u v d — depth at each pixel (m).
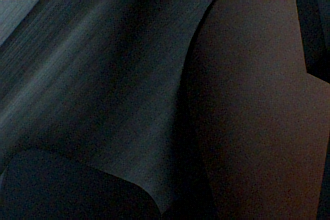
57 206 0.094
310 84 0.126
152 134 0.187
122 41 0.163
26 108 0.165
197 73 0.164
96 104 0.173
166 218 0.225
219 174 0.149
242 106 0.141
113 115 0.177
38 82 0.162
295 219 0.118
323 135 0.118
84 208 0.096
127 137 0.184
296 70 0.130
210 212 0.220
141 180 0.197
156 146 0.190
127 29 0.161
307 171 0.119
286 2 0.140
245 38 0.146
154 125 0.185
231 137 0.143
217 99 0.151
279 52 0.136
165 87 0.177
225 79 0.149
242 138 0.139
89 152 0.183
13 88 0.163
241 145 0.138
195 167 0.202
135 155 0.190
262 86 0.136
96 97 0.171
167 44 0.168
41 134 0.173
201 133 0.162
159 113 0.182
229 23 0.153
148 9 0.159
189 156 0.198
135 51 0.166
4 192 0.092
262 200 0.128
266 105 0.134
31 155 0.098
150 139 0.188
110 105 0.174
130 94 0.174
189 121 0.188
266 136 0.131
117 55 0.165
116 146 0.185
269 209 0.125
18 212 0.091
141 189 0.103
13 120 0.166
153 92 0.177
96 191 0.099
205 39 0.161
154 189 0.202
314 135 0.120
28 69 0.162
